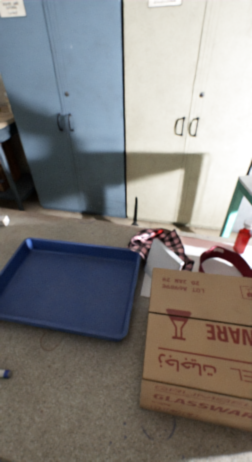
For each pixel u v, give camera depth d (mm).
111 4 1281
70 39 1430
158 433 437
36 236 878
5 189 2388
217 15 1208
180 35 1292
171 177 1855
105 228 897
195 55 1331
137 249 733
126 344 563
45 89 1657
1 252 821
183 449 420
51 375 518
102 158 1898
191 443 425
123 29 1382
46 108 1744
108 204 2189
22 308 644
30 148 2005
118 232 876
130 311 574
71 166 2020
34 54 1532
